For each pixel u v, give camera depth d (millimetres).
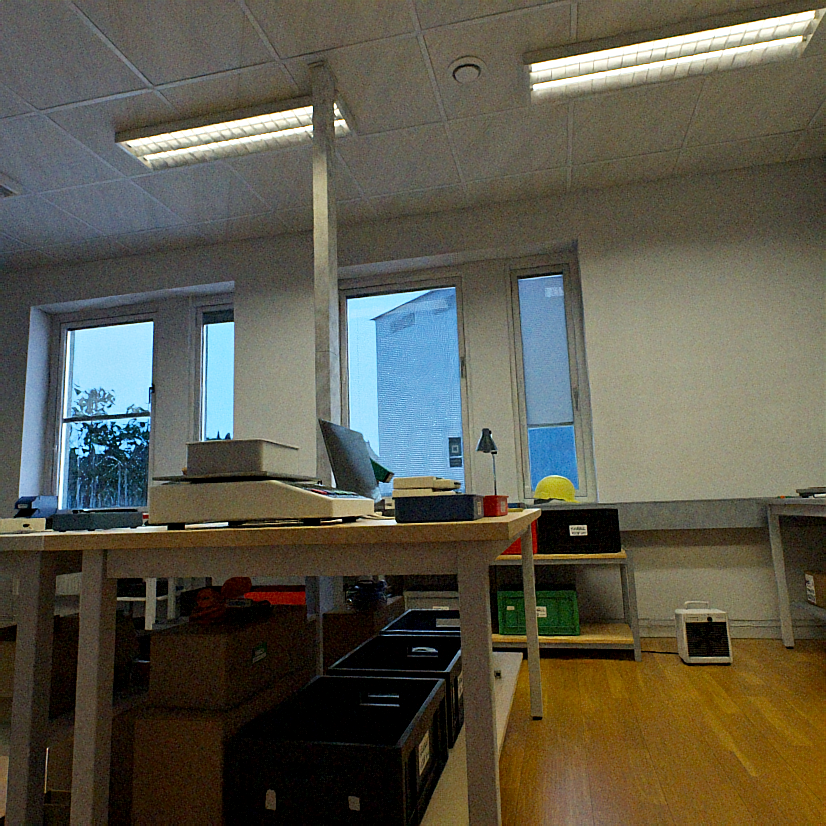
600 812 1535
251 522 1318
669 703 2330
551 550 3170
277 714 1191
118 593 3645
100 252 4571
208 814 1031
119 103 2933
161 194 3776
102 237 4322
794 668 2738
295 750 1012
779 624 3325
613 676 2711
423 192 3864
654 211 3795
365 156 3446
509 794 1647
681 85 2948
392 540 873
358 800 986
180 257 4539
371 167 3559
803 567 3338
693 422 3570
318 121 2677
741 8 2496
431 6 2430
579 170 3672
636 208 3823
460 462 4102
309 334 4210
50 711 1142
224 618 1248
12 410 4687
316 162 2650
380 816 975
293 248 4334
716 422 3541
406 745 1009
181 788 1047
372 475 1731
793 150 3537
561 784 1694
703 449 3537
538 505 3585
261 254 4386
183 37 2543
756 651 3057
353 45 2616
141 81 2791
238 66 2719
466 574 882
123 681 1338
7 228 4145
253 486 1000
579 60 2687
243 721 1117
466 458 4075
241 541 925
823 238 3552
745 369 3547
